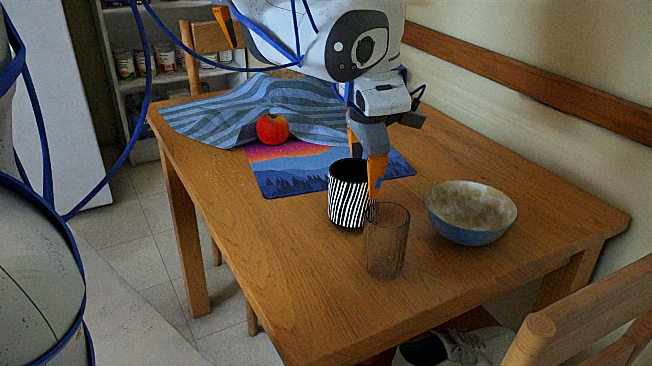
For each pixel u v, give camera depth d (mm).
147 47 346
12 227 294
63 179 1932
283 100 1235
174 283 1737
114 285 780
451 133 1149
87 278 792
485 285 717
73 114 1836
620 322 555
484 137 1134
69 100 1806
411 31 1267
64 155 1891
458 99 1198
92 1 2138
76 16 2269
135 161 2450
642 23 783
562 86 919
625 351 693
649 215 849
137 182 2311
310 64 578
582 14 867
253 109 1204
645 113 797
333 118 1204
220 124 1149
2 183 338
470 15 1098
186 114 1204
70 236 326
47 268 288
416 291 697
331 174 769
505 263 754
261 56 634
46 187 383
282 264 740
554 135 980
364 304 673
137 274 1773
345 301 677
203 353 1483
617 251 919
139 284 1729
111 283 784
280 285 701
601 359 674
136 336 694
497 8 1027
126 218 2064
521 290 1167
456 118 1221
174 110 1223
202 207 865
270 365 1451
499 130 1105
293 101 1243
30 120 1773
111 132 2604
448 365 864
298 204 880
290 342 615
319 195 907
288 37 579
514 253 775
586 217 865
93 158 1952
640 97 814
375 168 717
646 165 832
